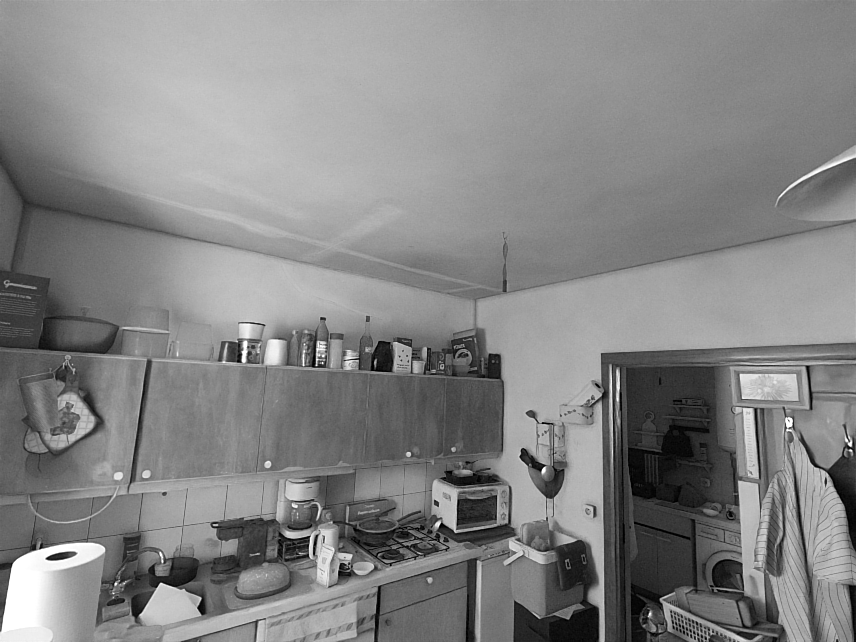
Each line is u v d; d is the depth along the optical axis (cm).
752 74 95.9
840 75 94.6
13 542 175.8
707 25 83.7
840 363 170.1
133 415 176.1
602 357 255.4
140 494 204.4
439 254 240.0
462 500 295.9
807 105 105.0
